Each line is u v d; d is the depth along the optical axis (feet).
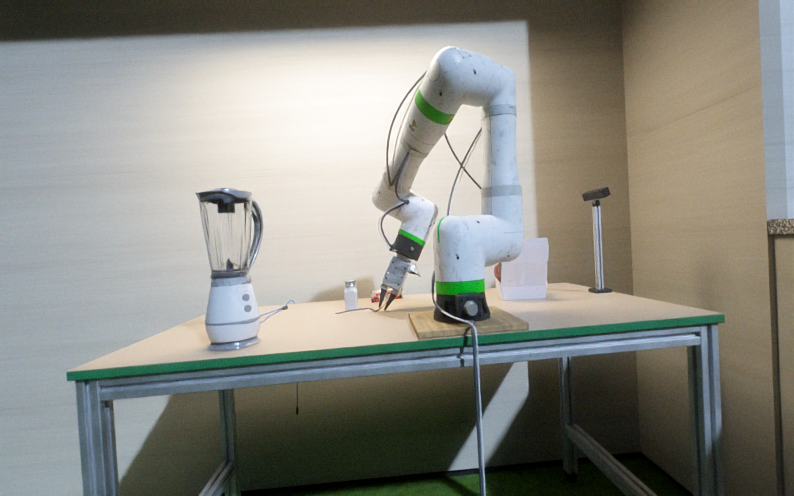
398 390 6.283
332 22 6.132
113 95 5.981
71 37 5.935
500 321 3.336
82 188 5.980
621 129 6.400
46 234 5.964
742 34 4.298
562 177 6.363
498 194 3.761
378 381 6.263
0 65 5.889
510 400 6.380
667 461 5.873
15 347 5.968
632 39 6.126
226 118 6.073
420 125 3.709
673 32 5.283
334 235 6.189
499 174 3.775
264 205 6.125
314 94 6.136
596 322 3.307
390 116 6.203
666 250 5.645
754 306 4.338
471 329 3.073
